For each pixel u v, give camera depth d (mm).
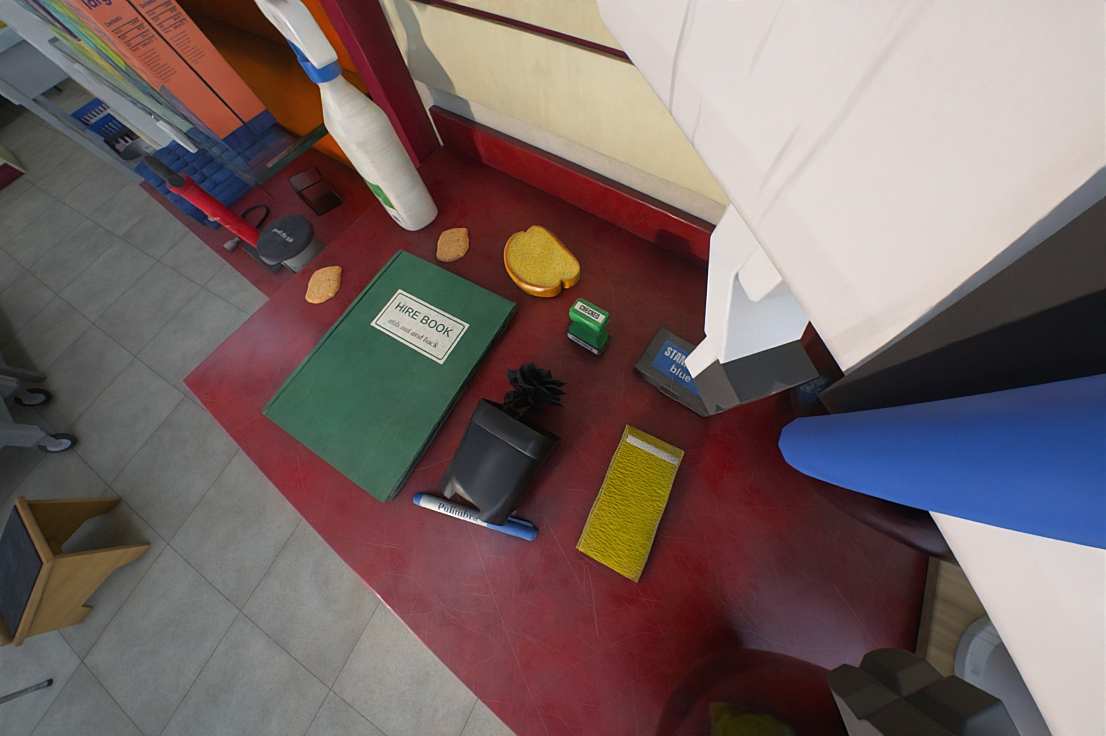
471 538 303
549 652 267
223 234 804
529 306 400
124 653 950
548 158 417
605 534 285
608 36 252
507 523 296
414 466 329
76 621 970
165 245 1646
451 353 357
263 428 354
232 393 372
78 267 1622
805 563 282
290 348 392
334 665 931
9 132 2245
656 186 369
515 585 287
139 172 845
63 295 1551
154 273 1572
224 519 1104
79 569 914
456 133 483
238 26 585
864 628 261
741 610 271
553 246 413
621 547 281
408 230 459
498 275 421
